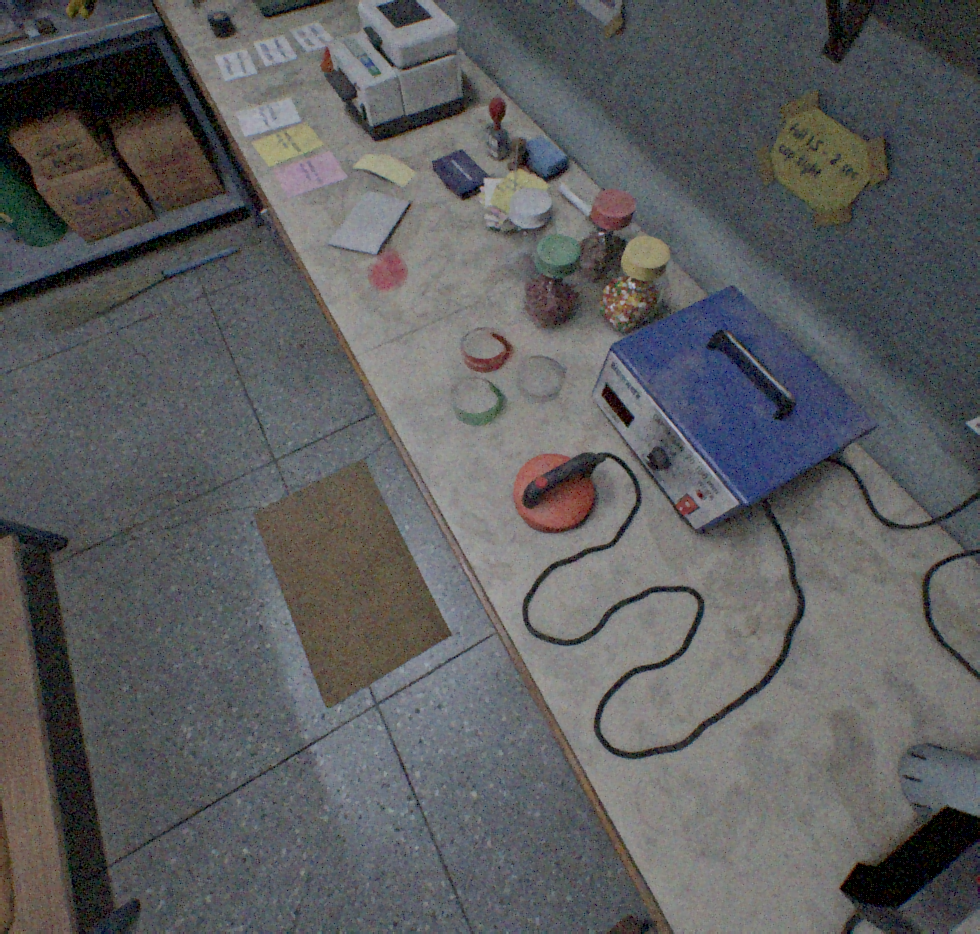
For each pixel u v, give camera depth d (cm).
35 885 97.9
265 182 88.8
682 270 78.4
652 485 62.7
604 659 53.9
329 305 76.2
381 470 155.7
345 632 133.8
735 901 45.0
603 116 78.8
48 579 142.1
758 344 55.5
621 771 49.4
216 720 126.0
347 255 80.8
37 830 101.8
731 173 63.3
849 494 61.8
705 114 62.6
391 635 133.3
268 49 107.8
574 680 53.1
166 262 195.8
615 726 51.2
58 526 149.0
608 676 53.2
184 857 114.0
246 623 136.2
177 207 189.7
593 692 52.5
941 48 40.6
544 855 113.4
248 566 143.0
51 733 125.2
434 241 81.9
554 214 84.3
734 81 57.3
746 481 48.3
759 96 55.5
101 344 178.6
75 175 165.7
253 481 154.6
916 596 56.4
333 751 122.8
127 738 124.5
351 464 155.7
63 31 131.3
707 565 58.2
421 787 119.3
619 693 52.5
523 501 56.9
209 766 121.7
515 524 60.7
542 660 54.0
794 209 58.1
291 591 138.7
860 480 61.7
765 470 48.8
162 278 189.6
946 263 47.2
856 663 53.5
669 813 47.9
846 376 62.3
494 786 119.2
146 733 125.0
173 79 190.6
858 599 56.3
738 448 49.9
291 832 115.8
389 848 114.3
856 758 49.7
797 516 60.7
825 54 47.3
